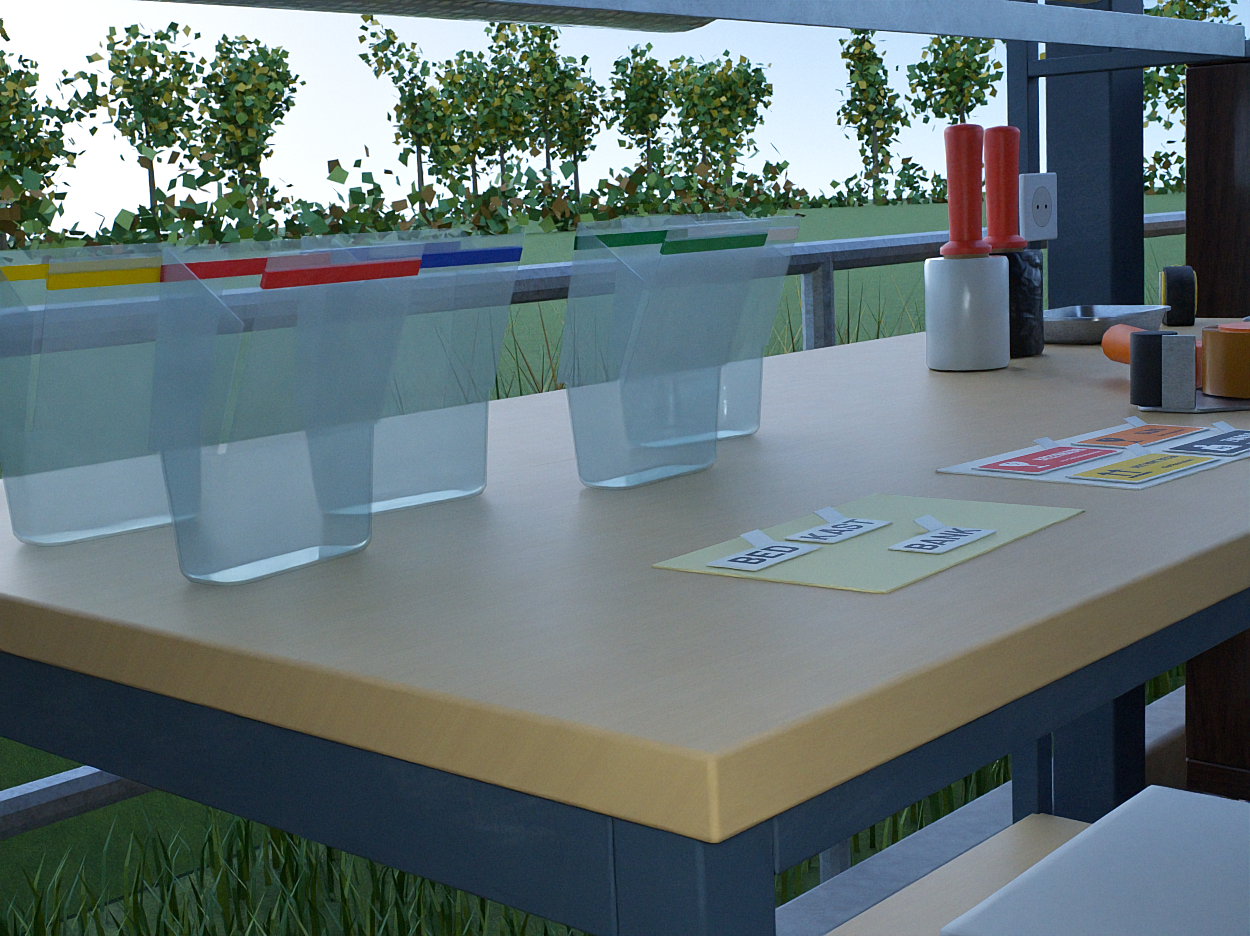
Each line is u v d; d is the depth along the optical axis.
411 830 0.659
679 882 0.569
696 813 0.546
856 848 2.845
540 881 0.614
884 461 1.103
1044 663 0.694
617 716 0.583
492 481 1.097
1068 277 2.411
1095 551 0.807
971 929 1.677
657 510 0.967
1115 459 1.061
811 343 2.346
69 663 0.793
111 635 0.765
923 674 0.627
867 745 0.602
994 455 1.106
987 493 0.971
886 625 0.688
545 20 1.313
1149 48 1.792
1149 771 2.841
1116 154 2.353
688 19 1.400
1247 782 2.559
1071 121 2.375
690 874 0.565
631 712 0.587
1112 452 1.079
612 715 0.585
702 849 0.562
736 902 0.577
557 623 0.717
